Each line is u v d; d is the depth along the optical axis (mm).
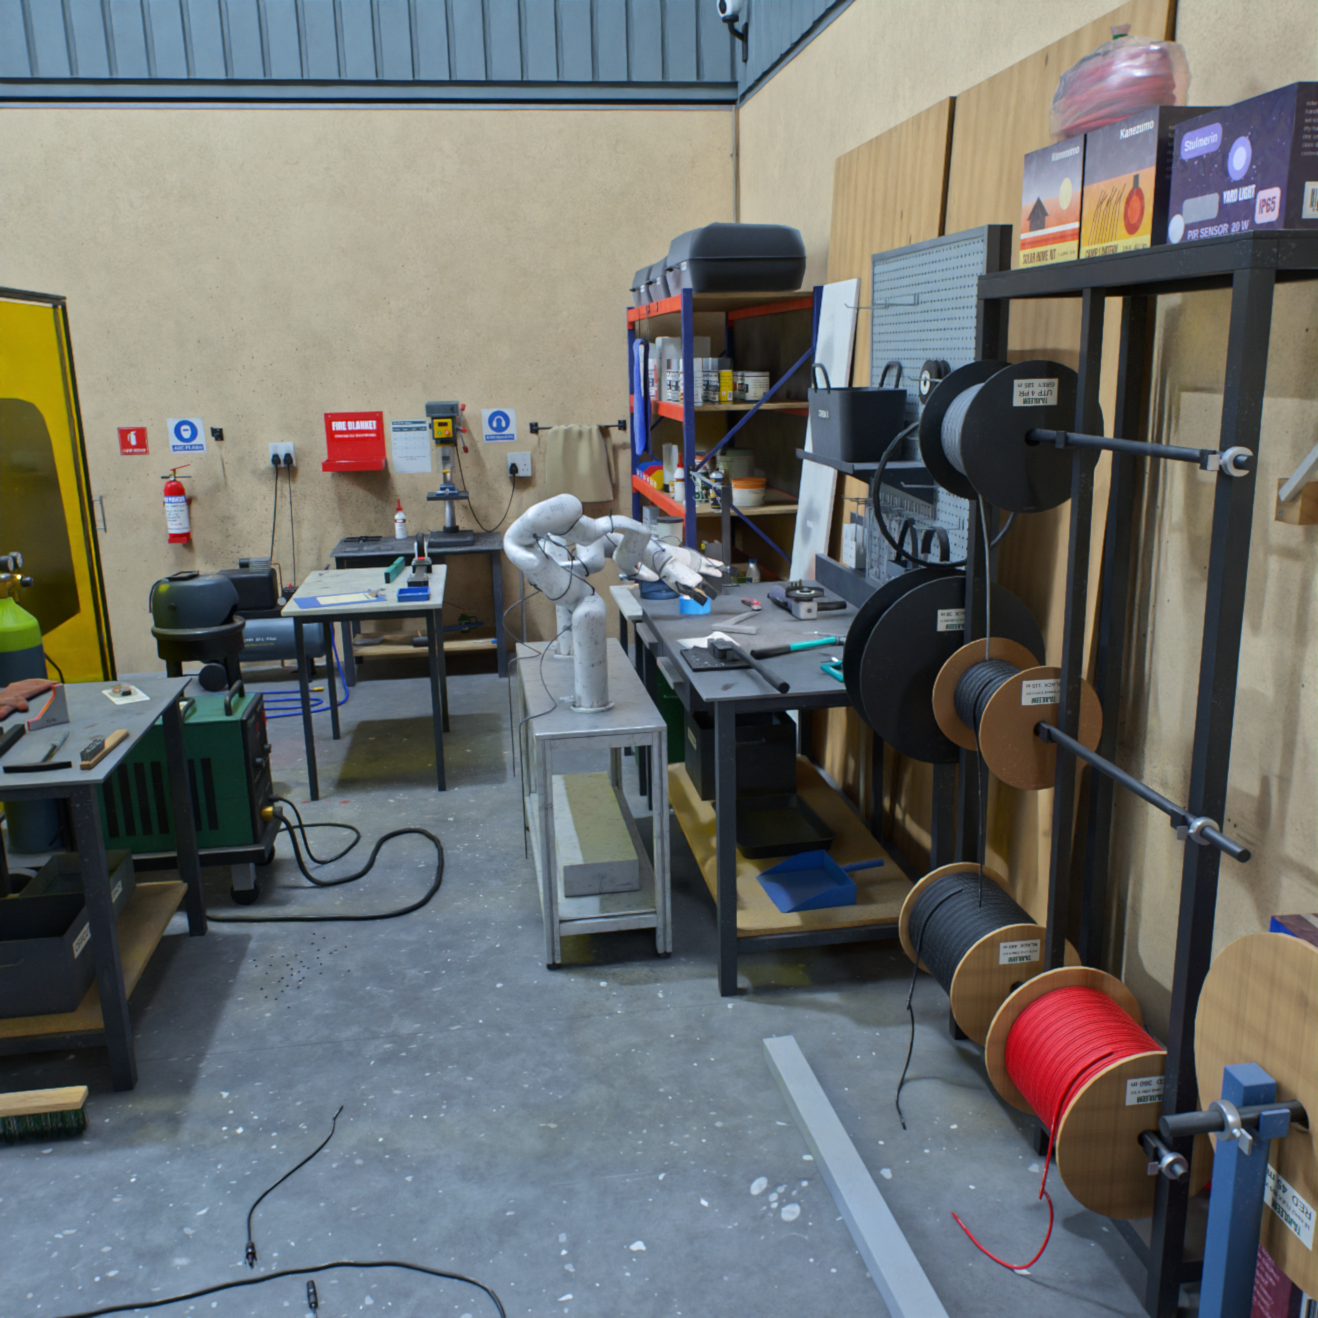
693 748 4304
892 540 2830
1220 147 1909
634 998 3270
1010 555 3322
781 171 5834
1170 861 2792
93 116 6190
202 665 6919
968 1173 2545
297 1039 3112
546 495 6892
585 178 6607
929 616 2820
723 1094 2837
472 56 6387
